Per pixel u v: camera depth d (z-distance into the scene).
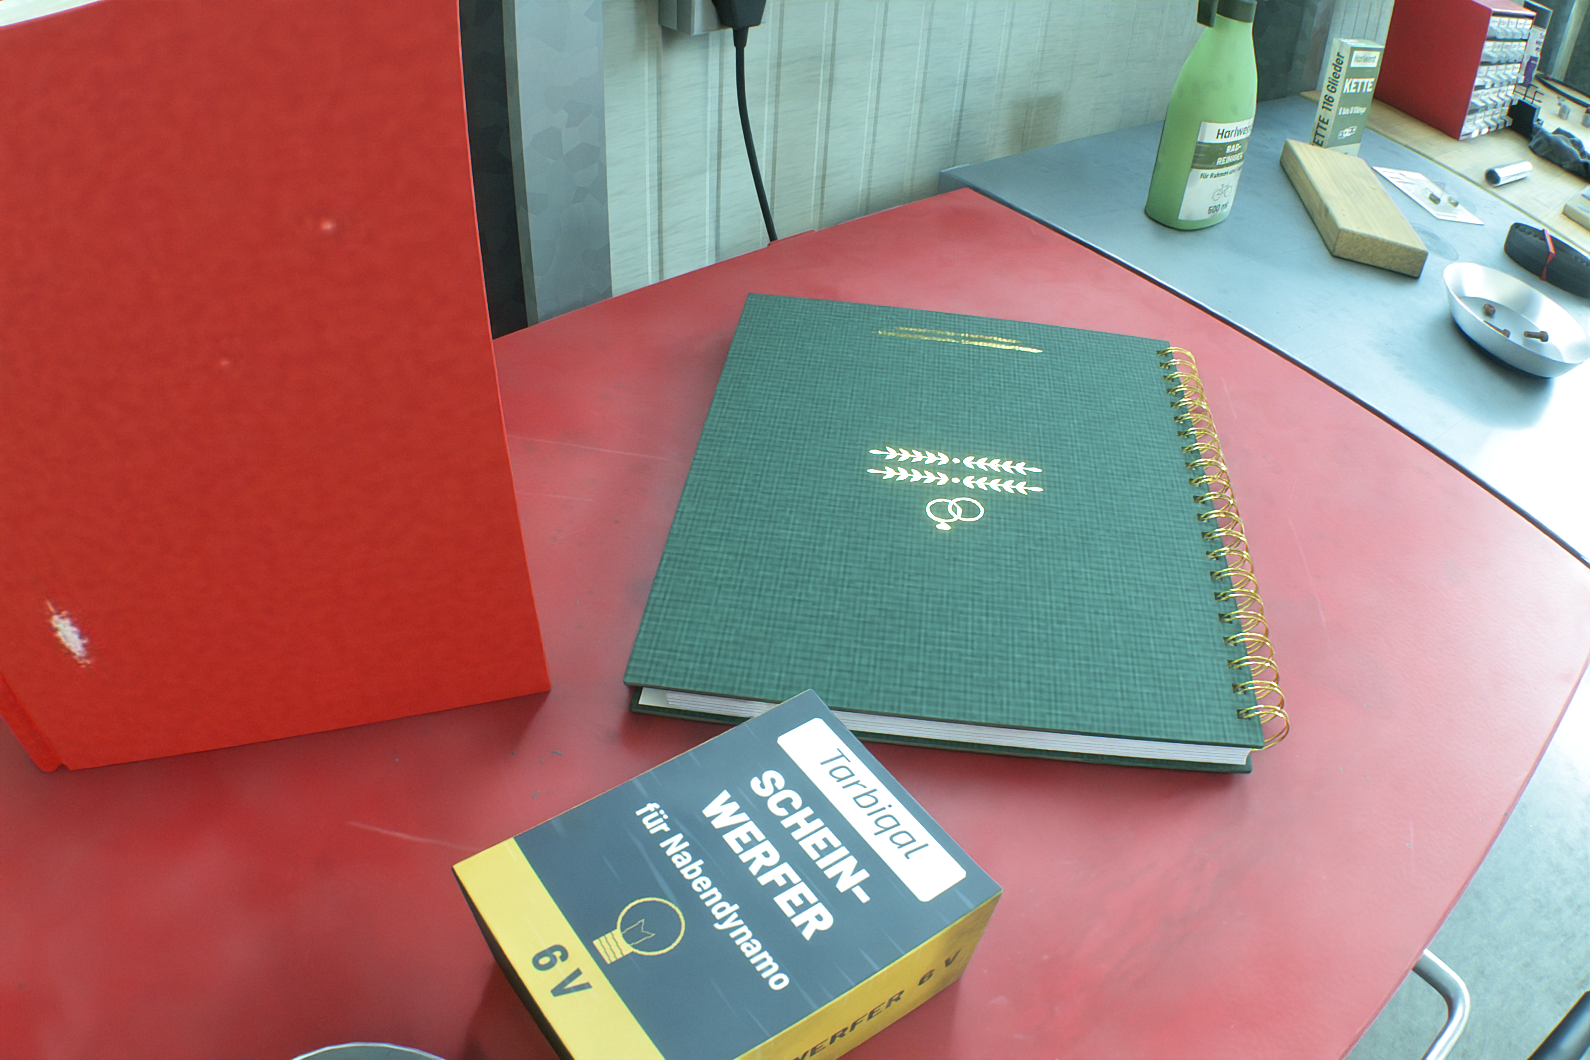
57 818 0.326
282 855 0.333
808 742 0.310
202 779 0.351
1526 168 1.115
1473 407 0.646
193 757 0.358
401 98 0.230
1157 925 0.334
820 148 0.982
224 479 0.286
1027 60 1.086
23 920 0.290
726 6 0.738
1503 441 0.619
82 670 0.313
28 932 0.287
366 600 0.337
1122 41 1.169
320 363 0.273
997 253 0.681
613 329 0.587
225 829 0.337
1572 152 1.205
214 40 0.200
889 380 0.527
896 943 0.262
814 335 0.555
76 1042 0.261
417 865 0.337
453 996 0.302
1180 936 0.331
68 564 0.283
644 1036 0.239
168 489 0.281
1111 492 0.471
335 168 0.236
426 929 0.319
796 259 0.658
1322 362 0.667
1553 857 1.286
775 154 0.950
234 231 0.237
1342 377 0.655
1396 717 0.405
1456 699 0.412
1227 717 0.376
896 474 0.473
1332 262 0.791
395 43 0.220
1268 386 0.586
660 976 0.251
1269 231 0.821
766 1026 0.243
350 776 0.361
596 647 0.415
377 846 0.340
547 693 0.397
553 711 0.391
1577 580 0.476
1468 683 0.419
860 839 0.286
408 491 0.313
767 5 0.835
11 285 0.217
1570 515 0.564
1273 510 0.502
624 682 0.380
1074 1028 0.306
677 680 0.381
